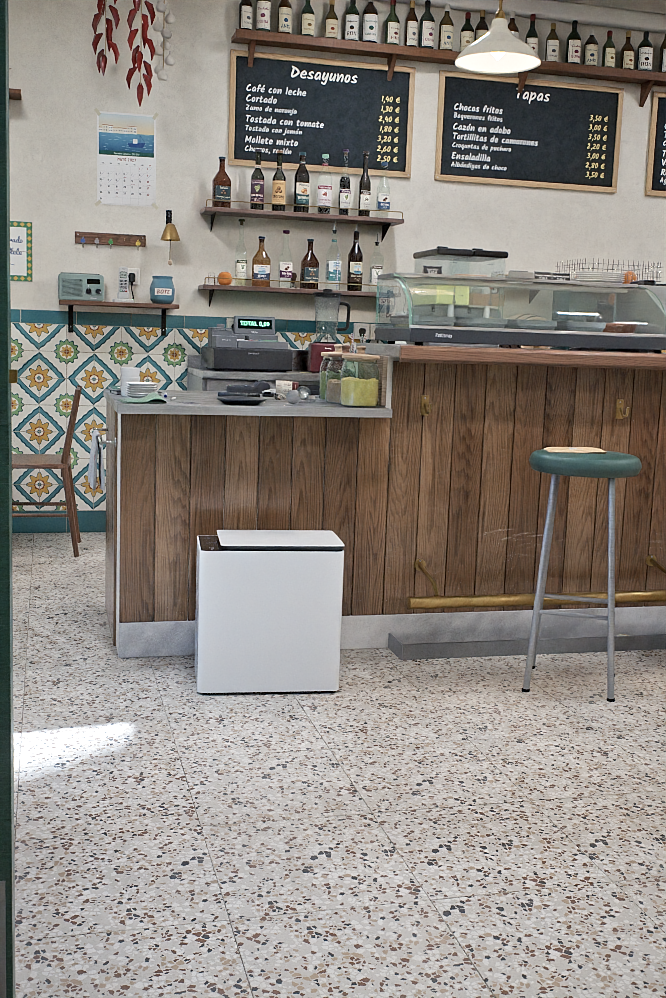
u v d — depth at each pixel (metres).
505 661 3.777
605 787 2.734
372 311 6.064
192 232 5.761
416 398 3.782
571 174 6.219
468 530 3.905
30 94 5.465
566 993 1.863
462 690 3.450
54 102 5.499
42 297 5.625
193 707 3.208
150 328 5.781
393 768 2.807
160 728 3.030
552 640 3.878
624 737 3.087
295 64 5.751
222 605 3.273
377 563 3.839
